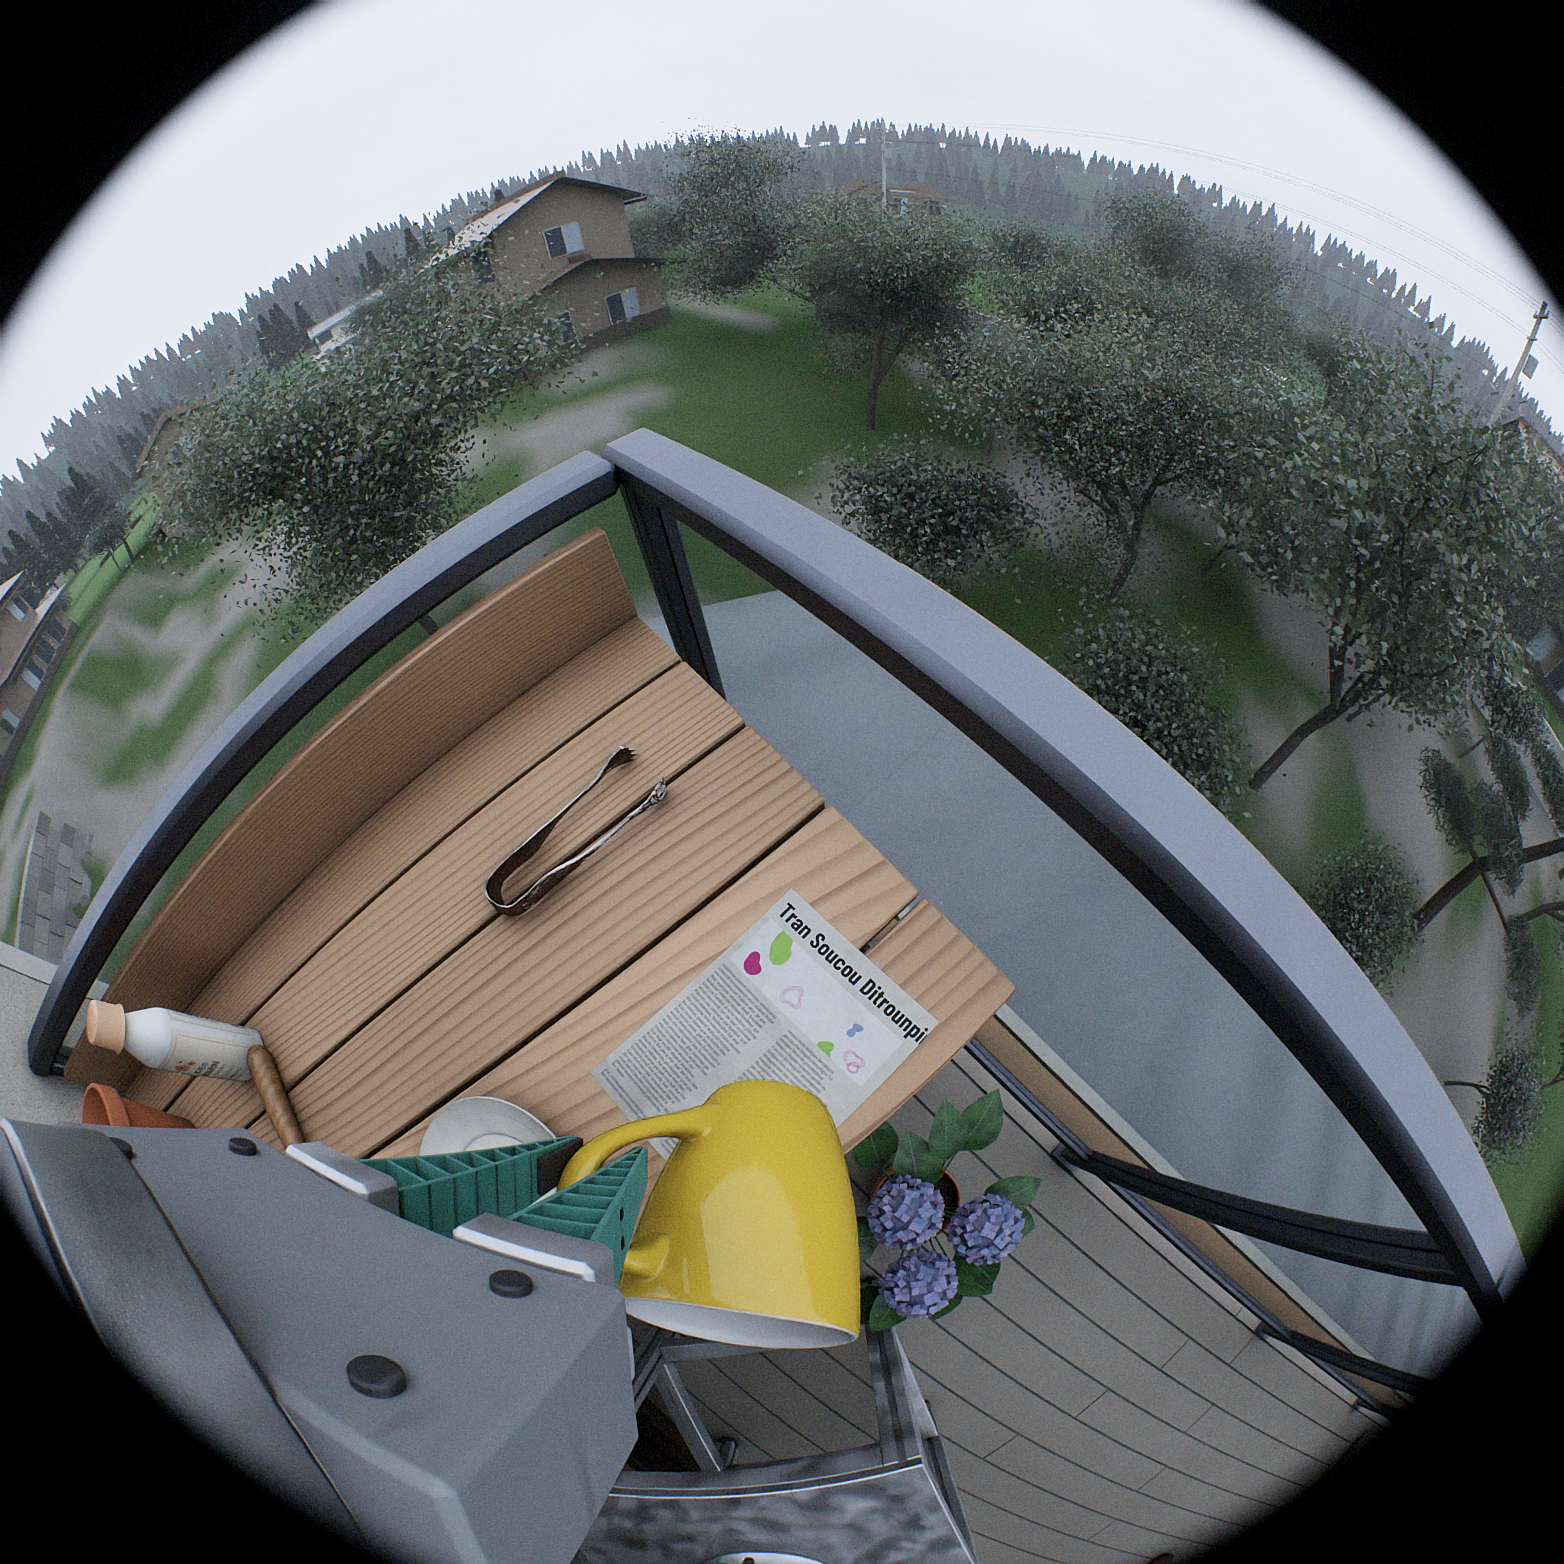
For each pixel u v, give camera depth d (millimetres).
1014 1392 458
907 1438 224
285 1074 259
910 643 237
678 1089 270
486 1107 250
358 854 359
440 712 372
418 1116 257
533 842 346
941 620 240
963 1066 848
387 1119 252
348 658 297
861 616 251
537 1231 61
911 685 250
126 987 203
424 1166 84
